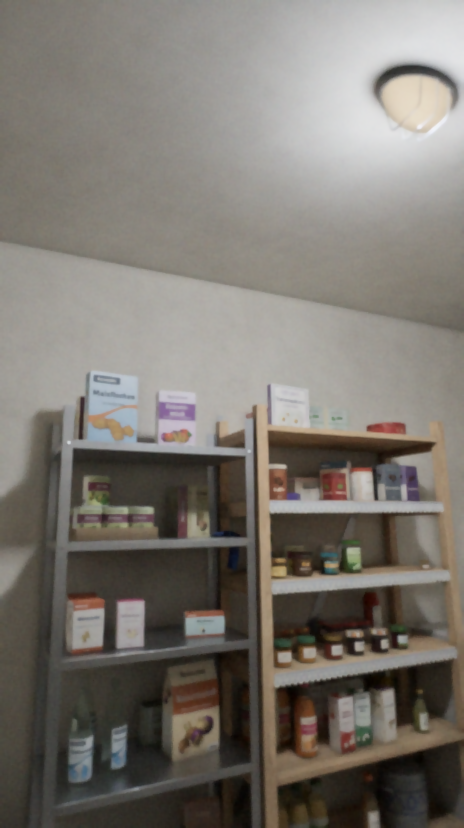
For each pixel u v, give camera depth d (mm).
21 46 1288
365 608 2473
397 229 2118
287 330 2700
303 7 1198
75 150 1649
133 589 2124
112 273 2353
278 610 2375
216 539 1894
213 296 2552
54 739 1556
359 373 2847
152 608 2141
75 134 1581
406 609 2674
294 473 2551
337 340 2827
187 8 1197
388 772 2170
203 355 2466
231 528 2356
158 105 1475
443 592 2797
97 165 1719
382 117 1528
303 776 1840
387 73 1371
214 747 1887
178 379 2388
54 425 2112
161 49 1300
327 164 1727
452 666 2250
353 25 1243
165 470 2278
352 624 2310
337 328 2843
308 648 2011
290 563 2263
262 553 1936
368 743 2061
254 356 2584
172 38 1271
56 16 1213
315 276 2517
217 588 2234
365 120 1538
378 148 1655
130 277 2386
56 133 1576
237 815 2124
